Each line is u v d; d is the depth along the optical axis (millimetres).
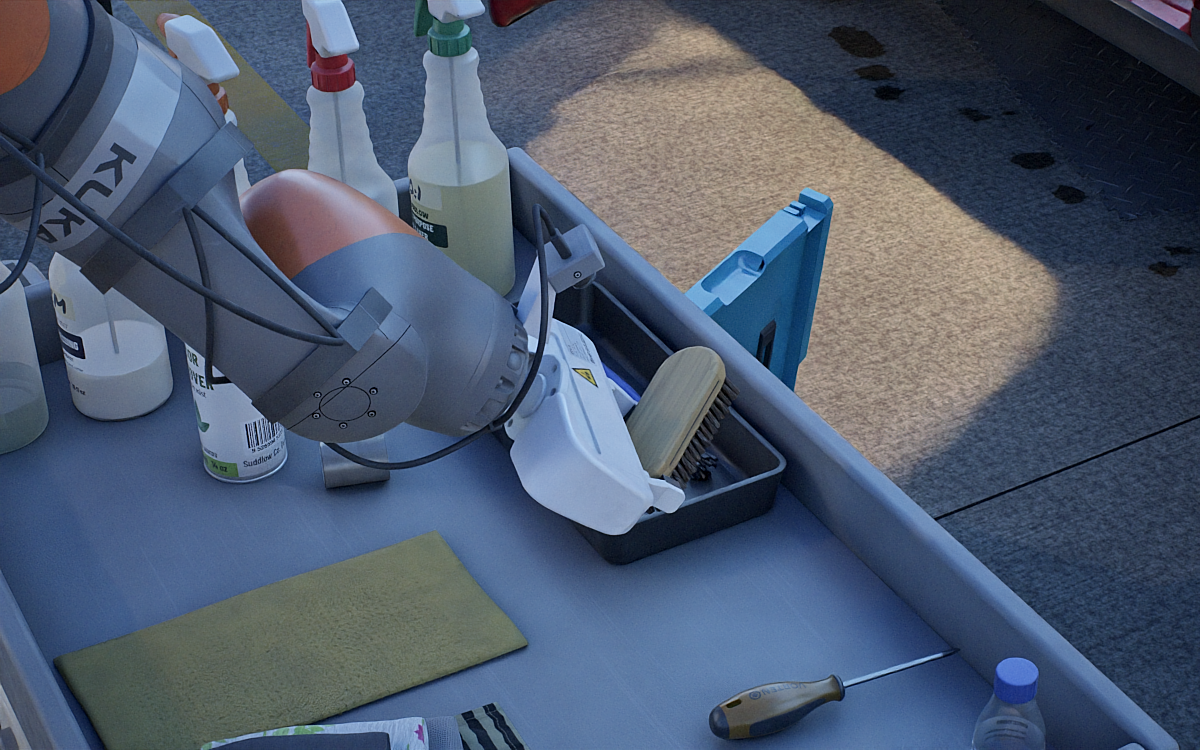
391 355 1318
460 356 1384
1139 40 3370
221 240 1267
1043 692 1452
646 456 1497
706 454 1714
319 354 1294
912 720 1486
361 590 1607
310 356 1295
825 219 2462
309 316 1290
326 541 1667
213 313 1274
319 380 1300
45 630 1587
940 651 1543
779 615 1581
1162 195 3547
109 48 1224
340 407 1328
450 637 1561
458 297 1386
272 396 1314
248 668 1540
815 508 1673
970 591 1501
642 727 1489
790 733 1480
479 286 1413
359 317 1303
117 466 1753
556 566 1635
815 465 1652
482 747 1476
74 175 1226
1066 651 1434
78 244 1265
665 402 1528
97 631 1585
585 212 1925
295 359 1298
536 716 1501
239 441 1706
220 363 1309
